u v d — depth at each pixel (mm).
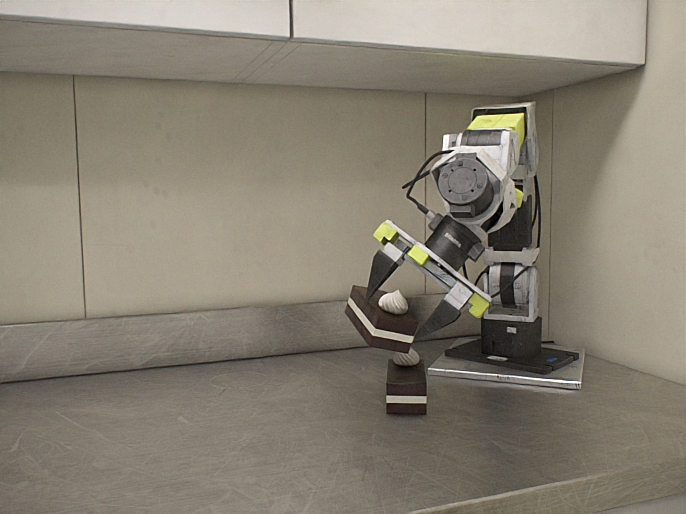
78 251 1005
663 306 956
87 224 1006
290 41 791
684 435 733
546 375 941
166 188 1043
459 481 622
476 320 1251
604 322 1072
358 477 634
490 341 1027
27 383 969
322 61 901
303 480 628
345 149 1145
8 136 957
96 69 939
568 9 905
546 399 866
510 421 784
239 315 1086
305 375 995
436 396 884
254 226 1099
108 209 1015
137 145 1022
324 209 1141
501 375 946
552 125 1176
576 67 965
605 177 1055
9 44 781
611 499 641
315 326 1136
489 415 806
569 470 644
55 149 981
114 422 796
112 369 1022
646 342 989
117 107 1007
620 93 1017
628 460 667
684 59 903
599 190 1069
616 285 1043
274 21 762
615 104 1028
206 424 786
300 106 1109
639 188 989
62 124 981
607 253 1059
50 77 970
